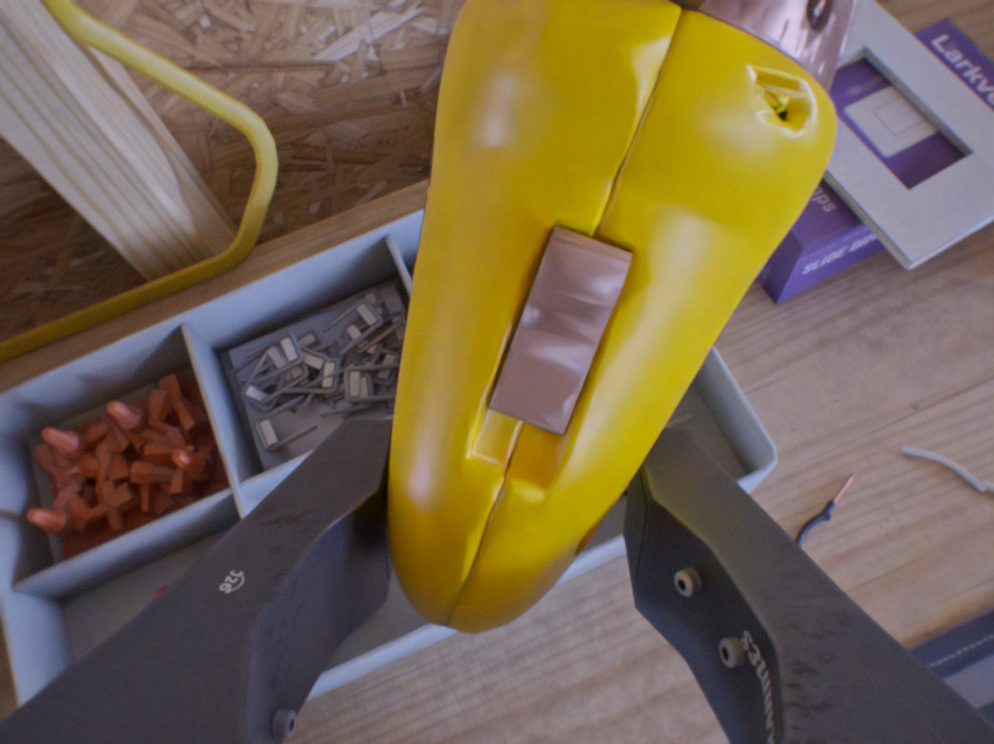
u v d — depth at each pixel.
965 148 0.331
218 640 0.103
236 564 0.114
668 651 0.325
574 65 0.105
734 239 0.119
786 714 0.095
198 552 0.354
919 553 0.329
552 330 0.115
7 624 0.309
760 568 0.116
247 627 0.105
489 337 0.118
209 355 0.369
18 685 0.300
